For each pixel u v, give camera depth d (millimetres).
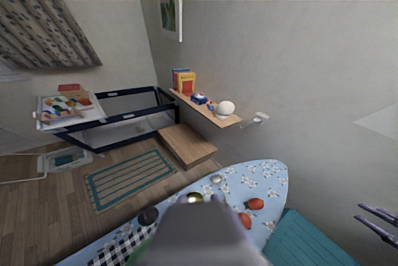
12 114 1087
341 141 441
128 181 1275
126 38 1053
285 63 443
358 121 380
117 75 1261
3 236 895
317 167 562
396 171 377
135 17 975
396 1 248
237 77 628
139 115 1172
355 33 303
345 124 408
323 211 670
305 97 453
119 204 1120
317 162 549
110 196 1156
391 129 339
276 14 392
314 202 683
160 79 1440
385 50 285
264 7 405
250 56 523
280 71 469
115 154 1497
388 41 277
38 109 927
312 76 407
